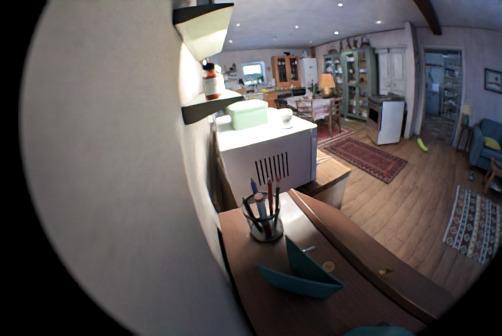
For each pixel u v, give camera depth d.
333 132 3.346
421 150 1.866
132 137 0.099
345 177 0.650
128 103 0.098
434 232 0.543
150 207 0.092
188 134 0.362
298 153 0.536
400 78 2.646
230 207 0.505
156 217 0.094
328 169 0.687
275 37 3.623
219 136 0.529
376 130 2.374
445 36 1.247
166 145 0.189
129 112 0.099
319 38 4.008
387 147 2.289
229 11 0.343
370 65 3.037
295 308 0.102
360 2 1.523
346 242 0.231
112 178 0.055
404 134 2.429
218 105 0.369
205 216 0.270
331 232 0.255
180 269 0.077
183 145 0.288
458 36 0.951
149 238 0.066
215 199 0.415
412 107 2.168
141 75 0.130
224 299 0.102
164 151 0.176
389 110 2.146
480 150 0.643
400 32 2.238
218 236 0.295
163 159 0.165
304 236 0.266
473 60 0.794
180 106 0.327
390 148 2.231
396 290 0.067
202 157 0.495
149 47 0.149
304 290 0.109
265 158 0.483
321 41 4.419
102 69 0.055
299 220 0.314
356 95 3.672
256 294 0.135
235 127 0.566
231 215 0.342
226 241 0.259
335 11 1.989
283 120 0.531
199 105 0.348
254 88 5.252
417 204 0.969
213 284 0.113
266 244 0.254
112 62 0.068
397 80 2.736
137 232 0.056
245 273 0.181
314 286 0.090
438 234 0.491
